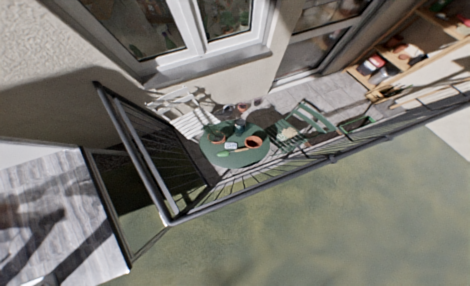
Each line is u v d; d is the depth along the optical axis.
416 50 1.516
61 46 0.628
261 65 1.292
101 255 0.808
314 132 1.814
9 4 0.471
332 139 1.786
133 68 0.940
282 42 1.105
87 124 1.204
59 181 0.926
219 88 1.405
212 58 1.079
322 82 2.035
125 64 0.869
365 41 1.557
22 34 0.549
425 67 1.536
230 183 1.633
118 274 0.782
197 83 1.209
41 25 0.544
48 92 0.810
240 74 1.308
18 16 0.502
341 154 0.714
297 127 1.834
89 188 0.913
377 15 1.245
